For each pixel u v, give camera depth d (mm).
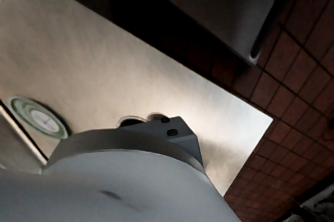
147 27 536
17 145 305
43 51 205
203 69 643
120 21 494
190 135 59
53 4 173
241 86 702
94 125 295
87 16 181
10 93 244
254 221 2054
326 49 606
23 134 304
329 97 759
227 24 435
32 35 192
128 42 201
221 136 327
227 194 1464
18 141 305
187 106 272
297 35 569
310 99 763
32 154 337
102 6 420
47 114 268
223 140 336
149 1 489
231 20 429
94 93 249
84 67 221
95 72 226
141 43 202
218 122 300
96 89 244
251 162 1116
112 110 273
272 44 587
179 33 552
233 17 425
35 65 216
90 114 277
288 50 603
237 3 405
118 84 240
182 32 550
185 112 281
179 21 527
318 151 1054
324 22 544
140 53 210
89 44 201
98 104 263
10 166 304
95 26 188
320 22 543
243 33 452
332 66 653
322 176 1291
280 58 623
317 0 502
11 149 297
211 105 273
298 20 537
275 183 1347
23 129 295
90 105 264
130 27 535
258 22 435
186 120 294
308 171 1229
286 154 1065
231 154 371
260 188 1402
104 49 206
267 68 649
